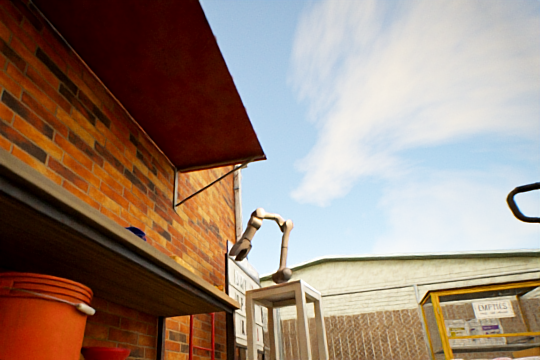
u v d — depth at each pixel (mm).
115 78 1836
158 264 1151
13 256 1077
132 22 1500
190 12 1413
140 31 1537
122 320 1756
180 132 2194
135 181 2064
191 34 1510
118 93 1943
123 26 1527
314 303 1723
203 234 2969
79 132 1655
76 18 1526
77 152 1621
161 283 1369
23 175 667
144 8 1429
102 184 1763
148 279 1316
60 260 1112
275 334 1837
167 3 1393
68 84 1631
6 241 964
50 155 1461
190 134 2197
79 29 1579
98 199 1716
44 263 1140
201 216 2985
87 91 1758
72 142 1599
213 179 3433
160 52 1628
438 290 3765
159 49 1613
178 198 2598
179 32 1510
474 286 3616
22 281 845
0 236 931
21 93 1365
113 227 910
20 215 815
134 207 2012
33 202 717
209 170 3359
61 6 1482
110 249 940
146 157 2231
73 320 918
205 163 2498
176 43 1566
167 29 1505
